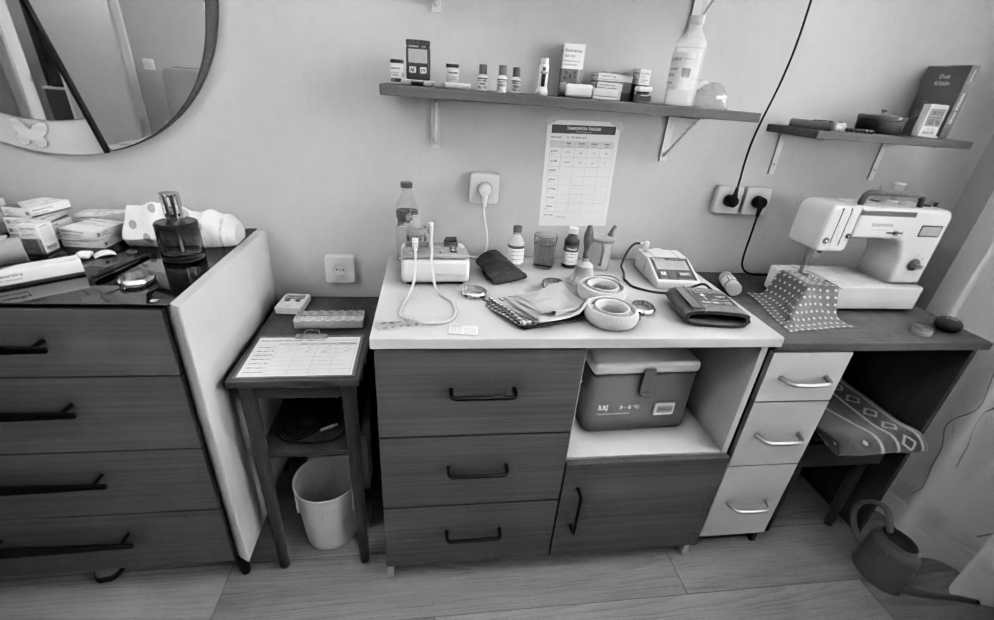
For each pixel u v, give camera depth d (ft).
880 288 4.169
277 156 3.919
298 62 3.626
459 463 3.571
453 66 3.545
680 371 3.935
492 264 3.967
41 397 2.899
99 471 3.216
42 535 3.416
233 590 3.999
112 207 3.939
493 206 4.356
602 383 3.849
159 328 2.788
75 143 3.628
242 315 3.640
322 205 4.153
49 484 3.213
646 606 4.132
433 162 4.103
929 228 4.036
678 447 3.993
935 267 5.190
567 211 4.470
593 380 3.854
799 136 4.154
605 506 4.028
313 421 3.927
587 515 4.053
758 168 4.517
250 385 3.201
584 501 3.962
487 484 3.716
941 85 4.115
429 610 3.966
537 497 3.863
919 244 4.105
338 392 3.410
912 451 4.116
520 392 3.325
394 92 3.188
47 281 2.893
